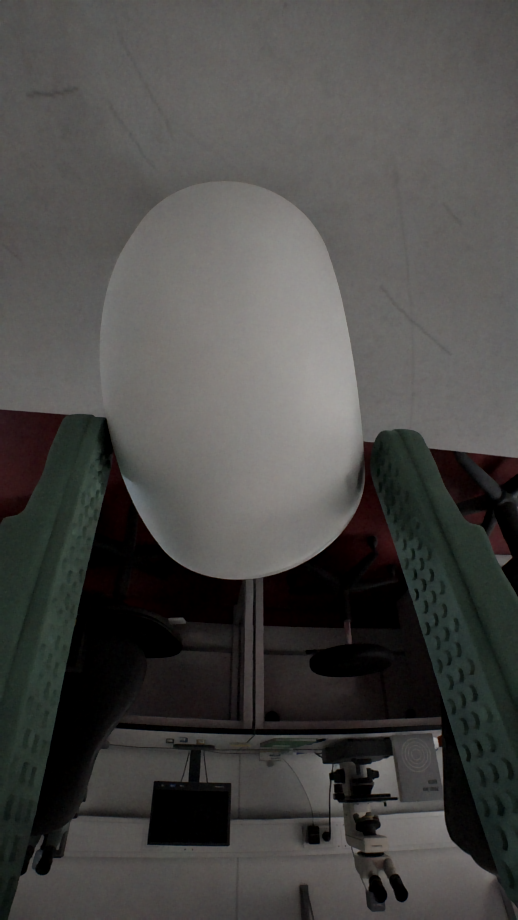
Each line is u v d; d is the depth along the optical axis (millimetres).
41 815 840
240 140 129
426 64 113
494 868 777
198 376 84
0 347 190
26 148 128
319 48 111
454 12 105
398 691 2040
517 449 248
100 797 1633
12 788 51
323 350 93
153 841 1328
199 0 103
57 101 119
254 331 85
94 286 169
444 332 187
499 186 138
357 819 1351
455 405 221
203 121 125
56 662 69
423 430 236
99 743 981
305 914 1468
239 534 97
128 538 1528
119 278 97
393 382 210
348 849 1573
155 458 92
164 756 1777
